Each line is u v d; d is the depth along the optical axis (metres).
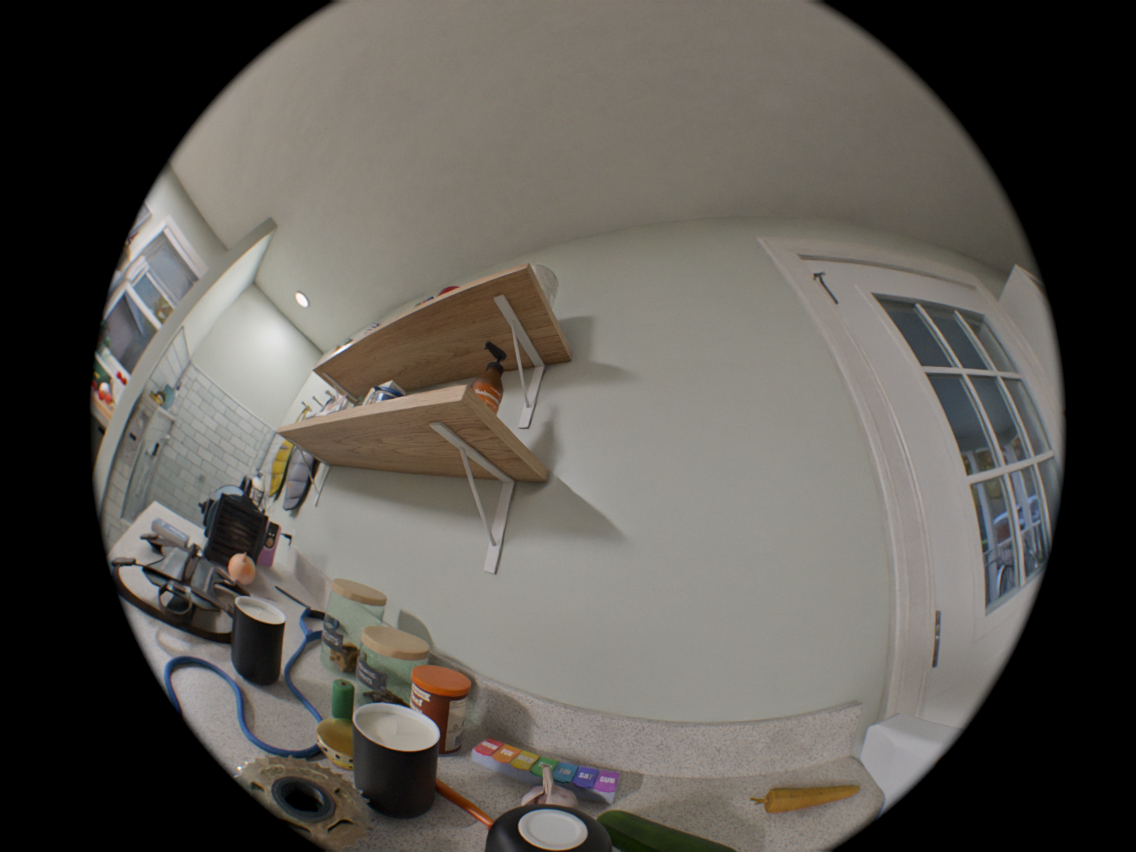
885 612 0.192
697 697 0.248
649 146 0.685
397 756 0.090
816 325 0.461
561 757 0.226
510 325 0.560
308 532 0.685
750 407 0.444
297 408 1.495
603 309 0.717
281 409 1.568
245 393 1.228
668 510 0.406
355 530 0.603
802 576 0.283
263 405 1.398
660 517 0.405
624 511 0.429
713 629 0.295
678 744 0.203
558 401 0.593
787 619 0.262
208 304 0.599
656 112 0.563
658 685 0.275
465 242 1.123
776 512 0.344
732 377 0.486
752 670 0.243
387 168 0.742
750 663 0.250
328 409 0.853
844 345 0.410
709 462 0.422
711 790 0.130
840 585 0.250
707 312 0.595
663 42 0.312
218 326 0.908
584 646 0.335
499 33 0.301
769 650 0.249
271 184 0.573
